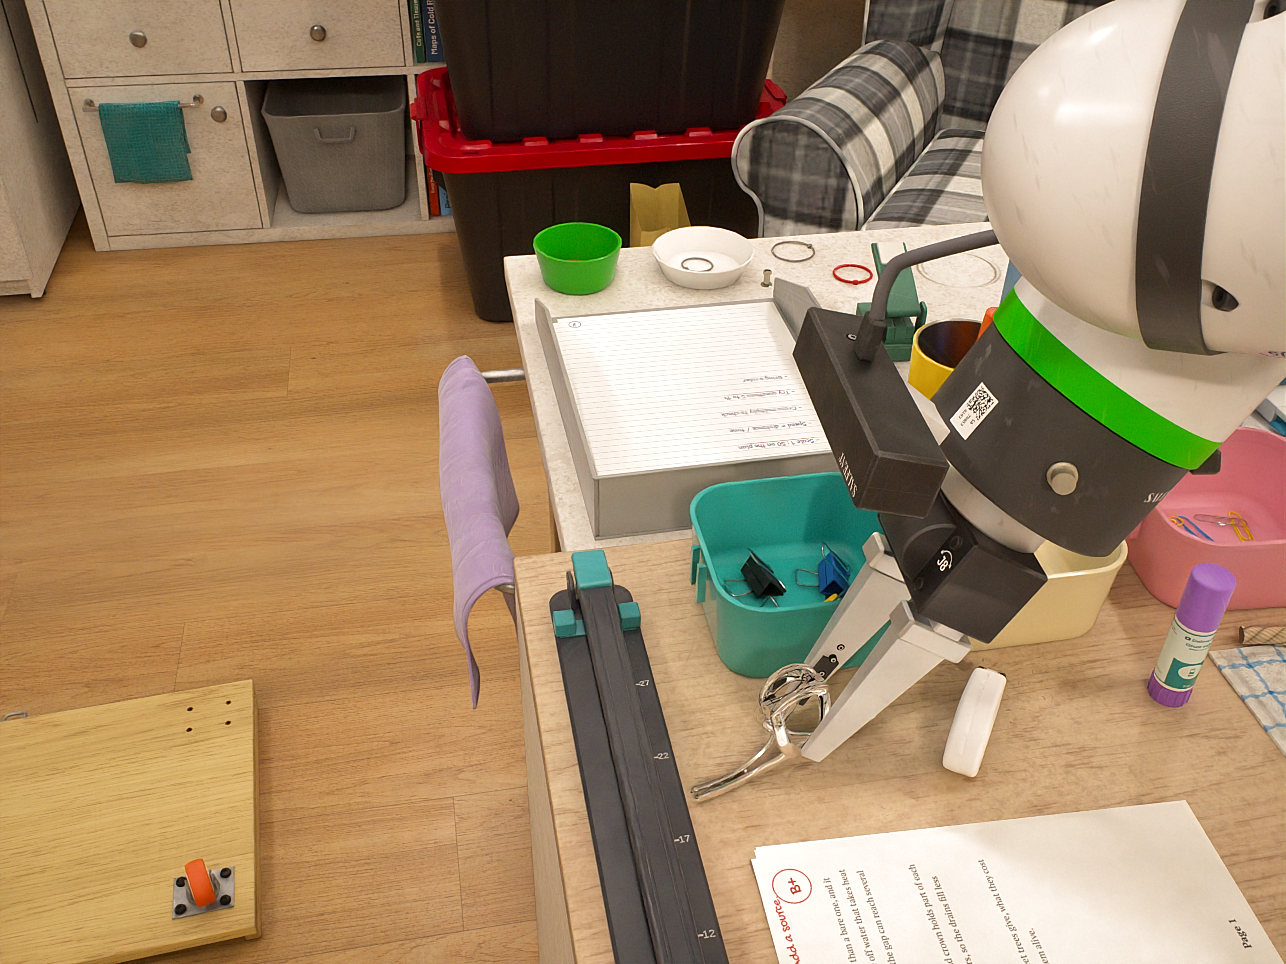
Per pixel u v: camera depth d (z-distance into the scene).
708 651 0.675
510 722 1.625
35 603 1.795
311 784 1.539
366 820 1.497
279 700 1.651
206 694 1.604
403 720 1.625
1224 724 0.638
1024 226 0.345
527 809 1.513
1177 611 0.620
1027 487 0.478
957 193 1.720
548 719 0.634
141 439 2.128
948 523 0.518
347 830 1.485
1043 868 0.564
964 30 1.995
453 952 1.357
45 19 2.389
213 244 2.720
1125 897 0.553
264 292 2.553
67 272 2.611
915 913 0.545
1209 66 0.309
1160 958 0.529
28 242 2.454
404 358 2.352
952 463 0.496
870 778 0.607
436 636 1.752
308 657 1.715
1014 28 1.943
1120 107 0.321
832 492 0.721
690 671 0.663
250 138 2.594
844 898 0.550
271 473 2.055
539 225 2.313
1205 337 0.344
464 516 0.920
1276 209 0.304
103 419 2.175
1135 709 0.645
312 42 2.494
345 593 1.821
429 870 1.441
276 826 1.488
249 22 2.452
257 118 2.660
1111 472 0.470
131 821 1.443
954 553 0.512
